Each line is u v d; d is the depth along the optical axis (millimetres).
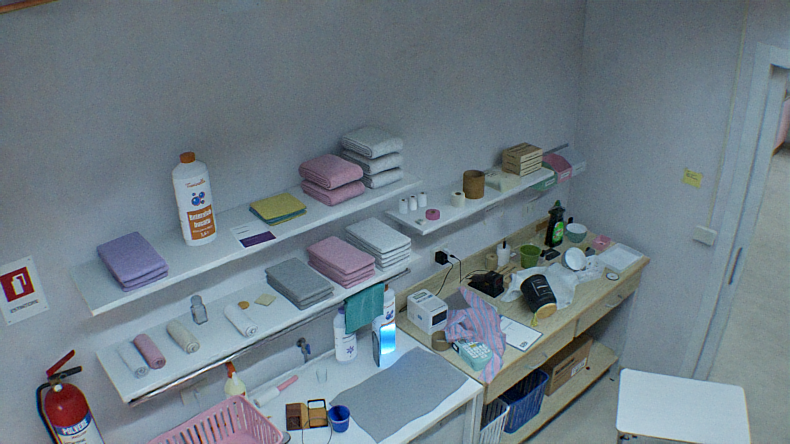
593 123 3308
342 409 2240
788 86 6959
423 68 2472
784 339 3895
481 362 2500
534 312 2797
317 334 2614
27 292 1691
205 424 2073
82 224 1755
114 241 1801
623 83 3074
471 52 2625
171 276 1730
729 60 2575
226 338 1999
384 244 2342
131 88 1714
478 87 2736
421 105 2540
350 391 2415
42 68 1510
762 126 2595
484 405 3078
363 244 2394
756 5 2372
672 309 3275
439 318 2717
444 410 2321
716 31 2574
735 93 2597
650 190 3161
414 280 2922
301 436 2208
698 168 2894
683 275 3155
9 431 1777
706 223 2941
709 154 2821
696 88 2760
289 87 2088
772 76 2482
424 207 2636
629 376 2622
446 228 2942
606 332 3710
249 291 2241
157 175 1874
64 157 1646
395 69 2376
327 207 2098
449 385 2436
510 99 2921
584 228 3420
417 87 2488
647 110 3018
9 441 1787
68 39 1531
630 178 3237
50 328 1785
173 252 1848
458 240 3040
